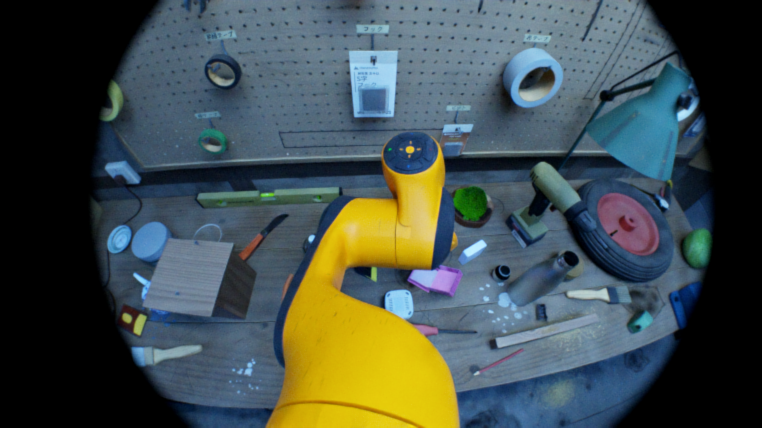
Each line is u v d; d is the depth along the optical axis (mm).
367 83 521
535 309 712
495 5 452
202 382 551
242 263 636
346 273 736
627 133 357
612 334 677
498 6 453
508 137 734
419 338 164
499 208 895
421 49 511
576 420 1193
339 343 151
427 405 125
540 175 676
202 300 495
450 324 679
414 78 562
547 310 712
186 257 540
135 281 661
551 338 669
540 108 659
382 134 680
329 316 178
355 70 494
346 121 635
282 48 477
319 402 119
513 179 961
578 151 806
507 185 954
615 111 385
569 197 629
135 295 640
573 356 644
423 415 119
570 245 833
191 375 556
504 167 897
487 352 645
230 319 642
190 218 791
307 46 481
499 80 584
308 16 438
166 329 606
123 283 651
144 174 733
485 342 658
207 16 407
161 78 479
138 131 569
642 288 758
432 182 328
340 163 800
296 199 829
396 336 157
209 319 635
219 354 592
